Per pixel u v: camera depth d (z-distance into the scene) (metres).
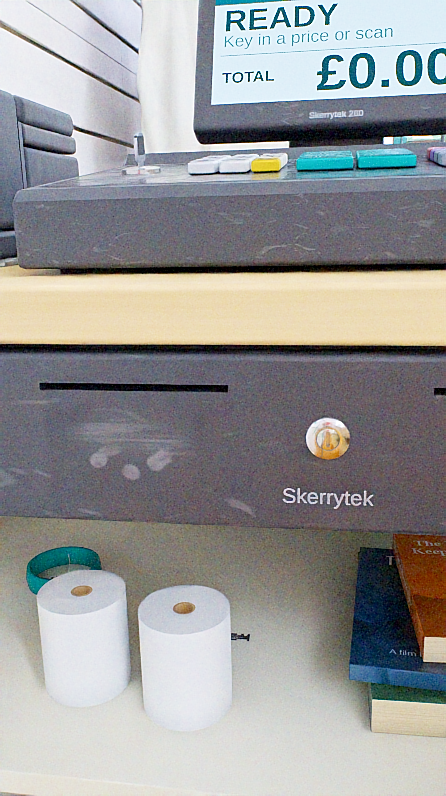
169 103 1.167
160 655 0.496
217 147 1.169
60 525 0.852
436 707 0.488
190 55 1.147
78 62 1.178
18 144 0.560
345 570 0.729
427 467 0.360
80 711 0.530
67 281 0.387
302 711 0.524
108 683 0.538
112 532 0.830
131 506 0.392
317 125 0.627
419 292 0.339
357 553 0.764
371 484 0.367
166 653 0.493
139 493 0.389
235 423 0.370
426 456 0.359
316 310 0.349
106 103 1.323
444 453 0.357
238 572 0.730
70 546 0.752
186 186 0.406
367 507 0.371
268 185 0.398
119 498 0.392
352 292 0.344
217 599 0.531
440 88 0.612
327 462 0.368
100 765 0.477
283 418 0.366
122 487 0.390
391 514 0.370
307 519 0.378
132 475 0.387
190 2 1.123
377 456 0.363
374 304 0.344
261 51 0.642
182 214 0.404
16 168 0.557
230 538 0.807
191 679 0.497
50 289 0.368
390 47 0.624
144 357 0.370
